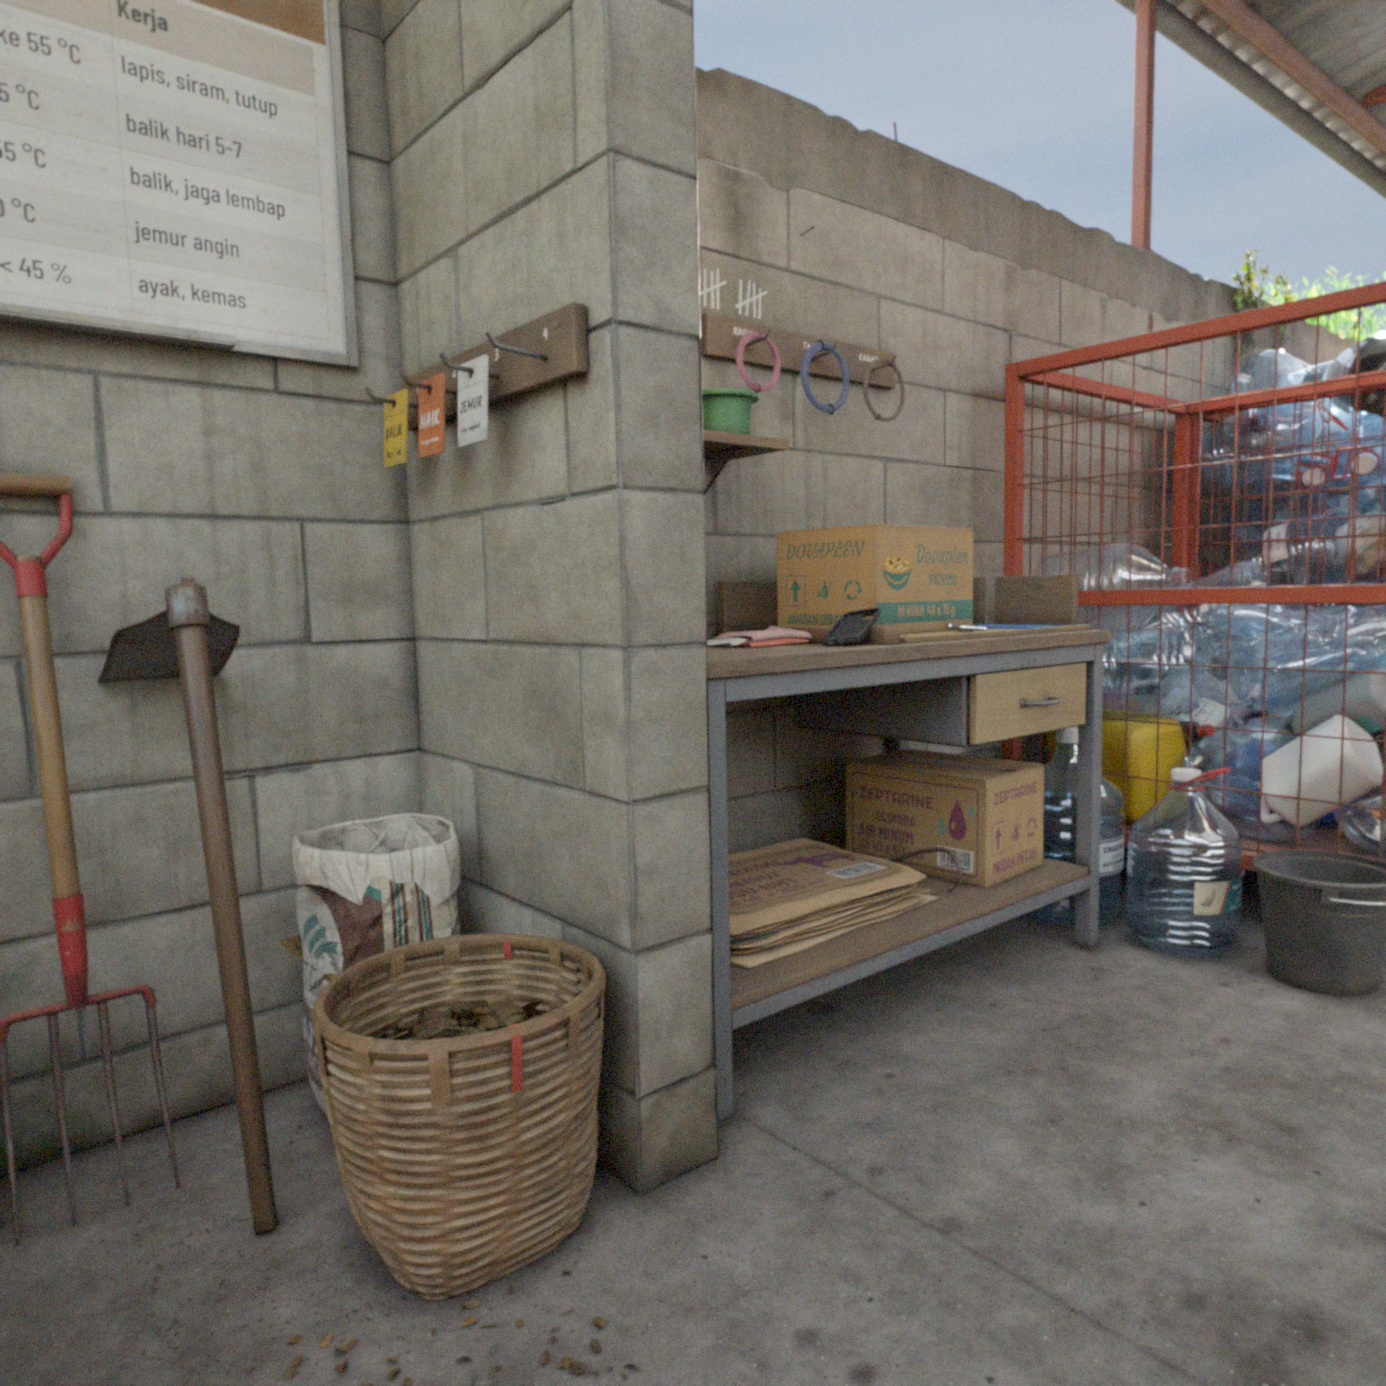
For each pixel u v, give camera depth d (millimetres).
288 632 1696
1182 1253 1257
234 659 1643
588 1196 1342
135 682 1552
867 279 2574
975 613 2490
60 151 1434
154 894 1588
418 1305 1195
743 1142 1534
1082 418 3289
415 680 1849
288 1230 1343
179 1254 1298
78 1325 1174
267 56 1603
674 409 1349
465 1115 1150
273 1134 1588
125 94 1481
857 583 1970
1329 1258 1242
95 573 1508
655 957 1386
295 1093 1719
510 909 1628
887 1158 1482
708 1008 1459
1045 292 3103
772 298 2364
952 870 2205
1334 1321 1136
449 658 1729
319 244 1673
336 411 1724
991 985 2121
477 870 1713
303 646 1716
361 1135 1169
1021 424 2784
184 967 1625
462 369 1430
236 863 1665
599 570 1351
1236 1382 1052
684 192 1336
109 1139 1570
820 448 2504
